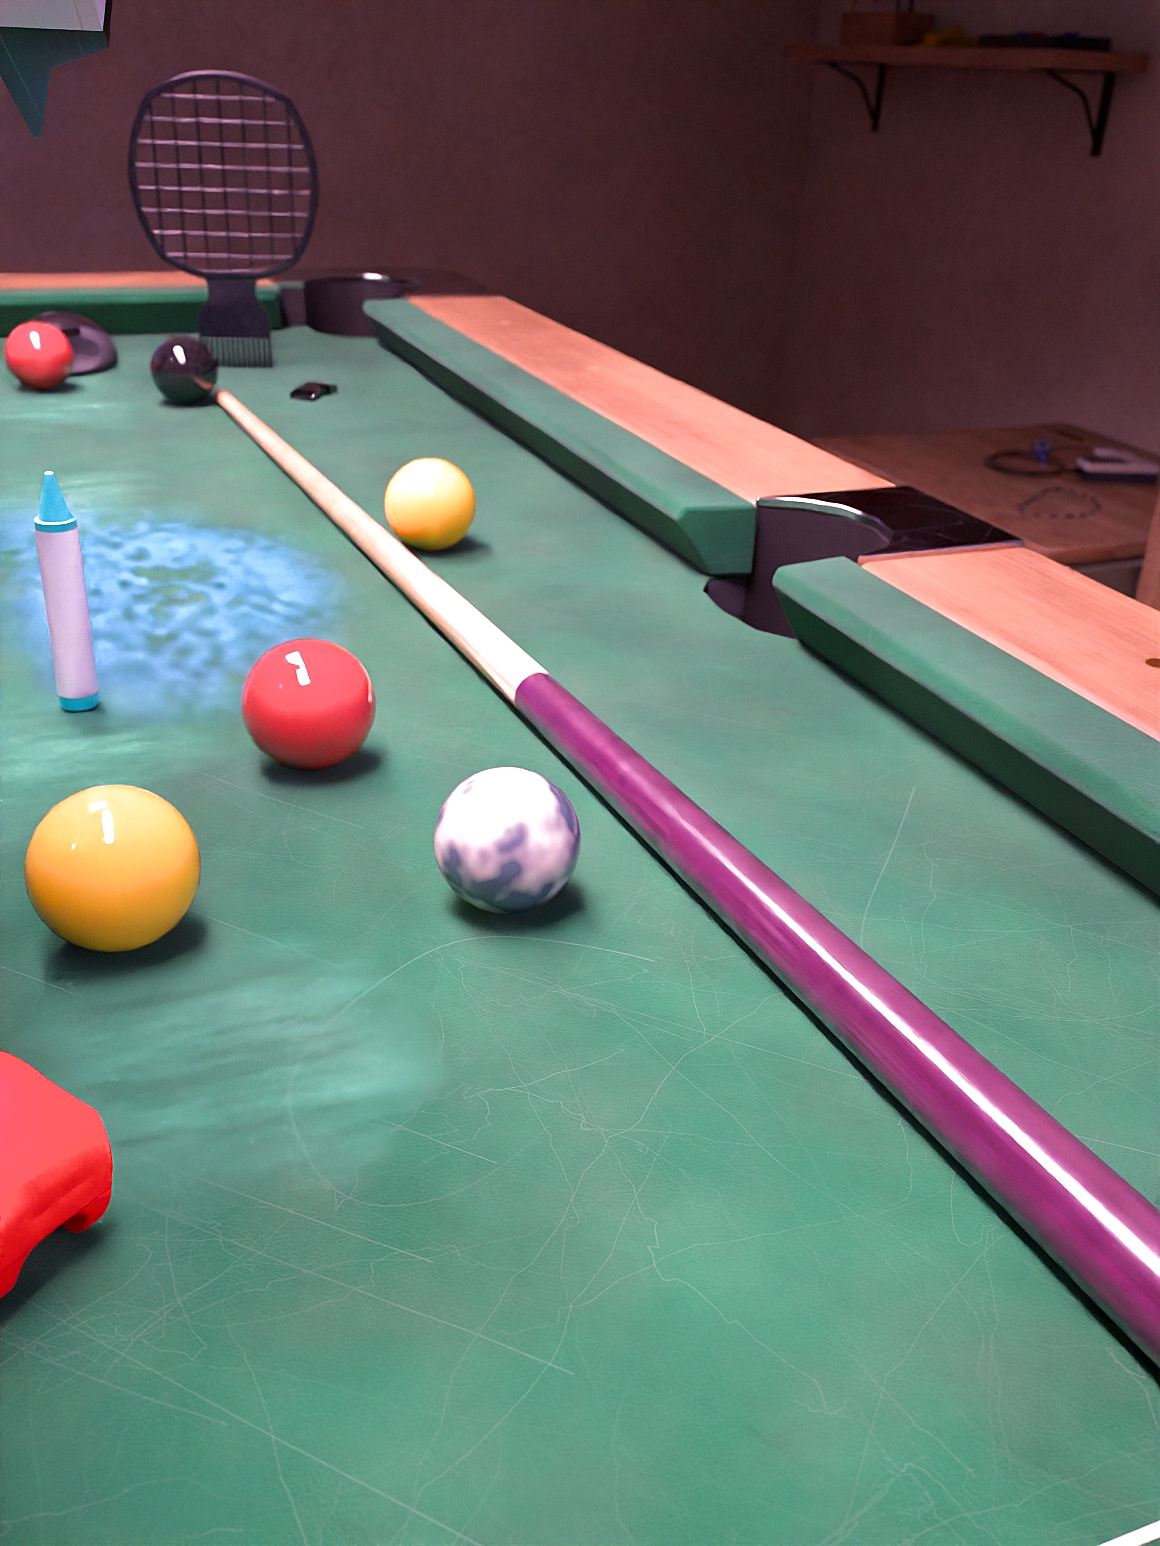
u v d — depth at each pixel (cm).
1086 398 260.1
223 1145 35.5
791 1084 38.5
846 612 60.7
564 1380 29.6
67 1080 37.5
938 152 289.9
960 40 261.6
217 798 51.7
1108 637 59.0
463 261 316.6
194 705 58.9
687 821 47.1
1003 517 206.5
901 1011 37.7
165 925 41.4
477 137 306.0
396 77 294.7
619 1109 37.3
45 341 106.5
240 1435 28.1
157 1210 33.4
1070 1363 30.5
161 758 54.4
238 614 68.5
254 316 118.4
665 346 343.7
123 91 277.4
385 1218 33.5
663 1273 32.3
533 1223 33.5
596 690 61.9
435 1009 40.9
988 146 275.6
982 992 42.7
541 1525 26.6
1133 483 226.5
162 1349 29.9
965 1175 35.6
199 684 60.8
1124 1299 30.2
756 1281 32.2
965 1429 28.9
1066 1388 29.9
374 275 143.5
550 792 43.9
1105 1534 26.9
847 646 61.3
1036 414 273.3
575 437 86.8
